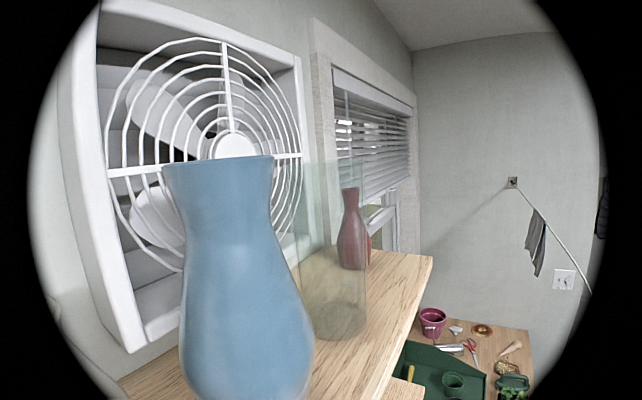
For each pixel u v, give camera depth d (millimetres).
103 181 156
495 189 1228
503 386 874
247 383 130
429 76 1296
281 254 165
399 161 1189
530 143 1108
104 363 202
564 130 1015
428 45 1231
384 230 1449
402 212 1410
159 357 248
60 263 180
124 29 178
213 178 126
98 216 153
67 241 186
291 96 346
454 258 1396
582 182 1005
